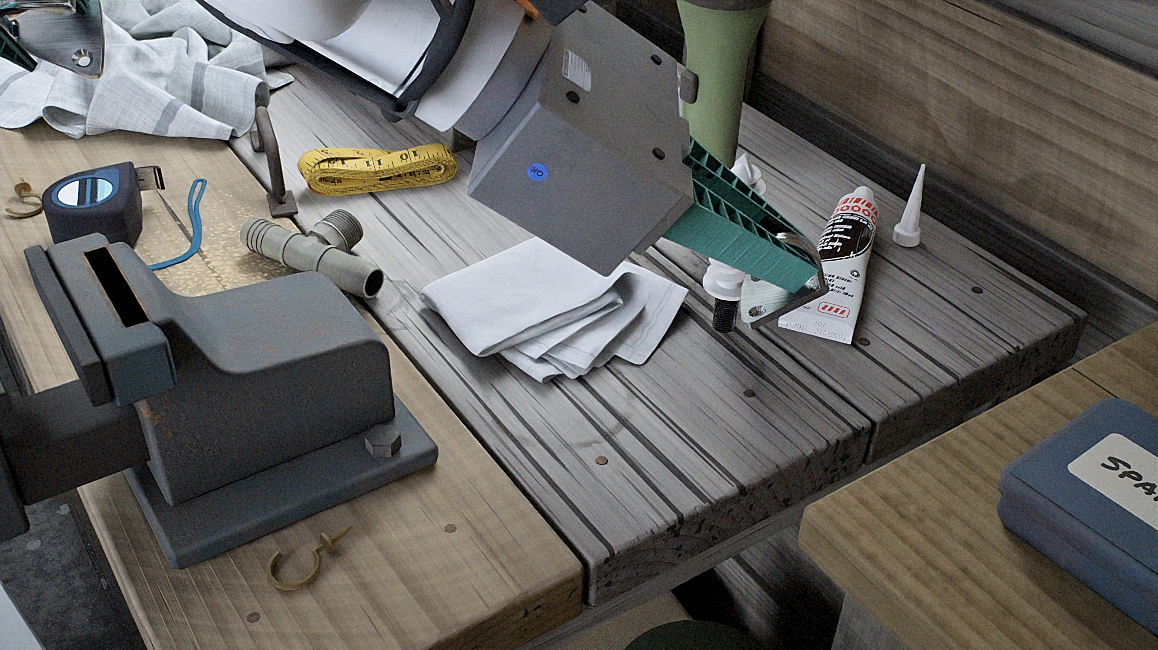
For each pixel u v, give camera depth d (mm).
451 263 734
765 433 616
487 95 489
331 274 695
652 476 588
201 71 858
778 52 952
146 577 528
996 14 751
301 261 705
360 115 890
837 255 719
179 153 836
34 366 644
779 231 576
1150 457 399
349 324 565
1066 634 367
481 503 570
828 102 923
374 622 512
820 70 917
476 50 475
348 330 561
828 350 674
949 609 374
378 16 464
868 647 945
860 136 895
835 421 625
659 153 490
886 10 832
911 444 740
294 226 765
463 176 820
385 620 513
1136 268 734
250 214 774
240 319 559
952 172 838
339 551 543
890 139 880
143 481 557
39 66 938
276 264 728
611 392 639
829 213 794
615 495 577
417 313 692
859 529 401
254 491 554
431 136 861
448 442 604
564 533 559
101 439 519
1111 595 373
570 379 647
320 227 715
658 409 629
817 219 787
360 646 501
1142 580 358
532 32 489
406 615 515
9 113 875
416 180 805
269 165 777
